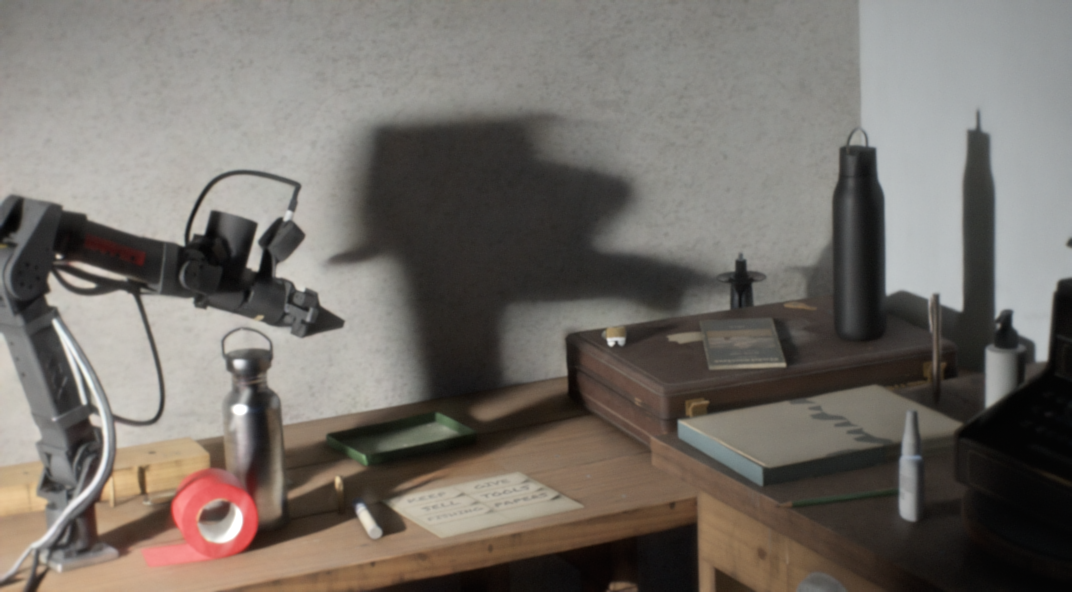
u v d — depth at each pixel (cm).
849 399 333.7
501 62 379.7
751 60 397.3
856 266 364.6
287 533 331.4
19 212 316.5
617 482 345.5
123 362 364.1
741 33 395.7
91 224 317.2
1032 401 294.7
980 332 387.3
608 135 389.5
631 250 395.1
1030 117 368.6
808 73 402.1
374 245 376.9
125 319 363.0
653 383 353.0
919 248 398.6
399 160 375.9
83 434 320.7
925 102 391.5
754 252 404.4
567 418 373.7
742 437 320.6
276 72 365.2
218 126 363.2
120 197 359.1
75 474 320.1
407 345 382.3
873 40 401.5
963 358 392.3
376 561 321.4
